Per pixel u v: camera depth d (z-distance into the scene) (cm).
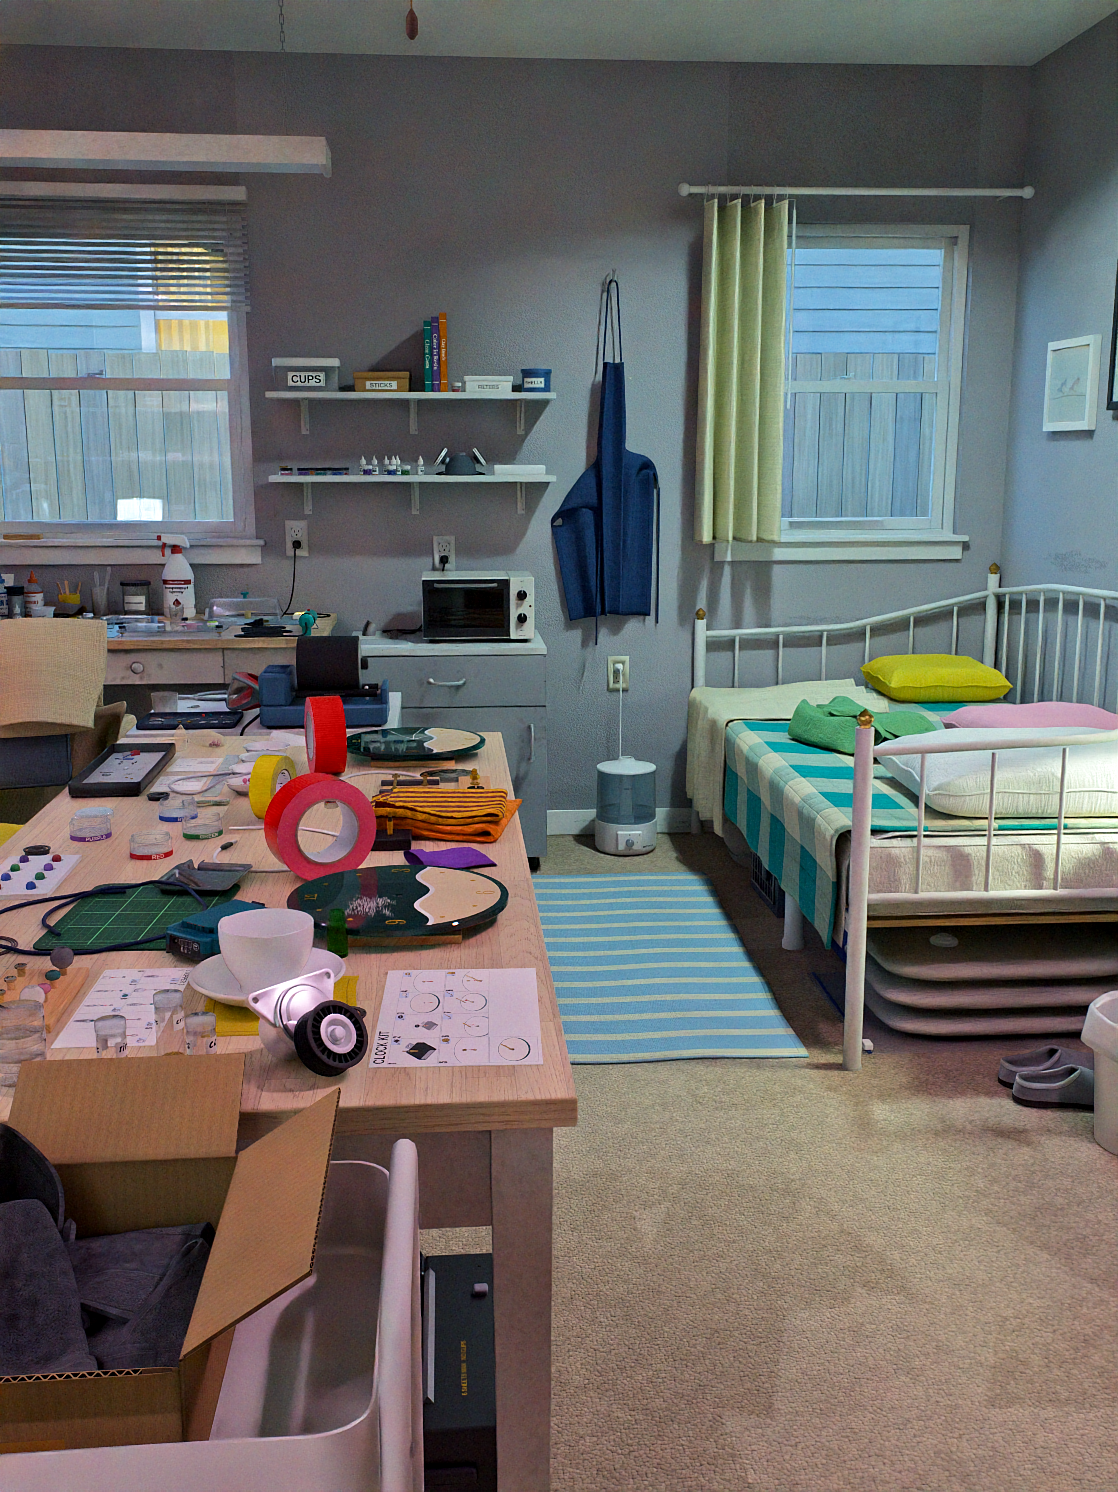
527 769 447.5
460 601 470.8
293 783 180.6
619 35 426.9
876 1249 241.5
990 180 469.2
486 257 461.3
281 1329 107.6
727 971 367.3
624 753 496.2
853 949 305.1
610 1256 239.3
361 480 453.0
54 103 442.9
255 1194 102.4
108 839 201.3
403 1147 108.4
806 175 464.3
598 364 470.4
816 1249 241.5
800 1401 203.4
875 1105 294.0
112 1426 87.0
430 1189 125.6
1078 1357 213.5
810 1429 197.7
